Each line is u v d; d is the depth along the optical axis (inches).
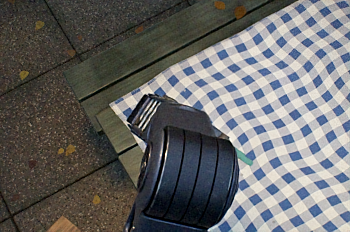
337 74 75.72
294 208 69.07
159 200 35.44
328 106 74.01
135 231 38.46
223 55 78.22
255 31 79.04
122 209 103.11
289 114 74.07
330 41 77.82
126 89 91.94
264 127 73.67
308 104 74.38
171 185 35.16
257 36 78.68
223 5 96.57
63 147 109.14
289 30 79.08
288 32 78.98
